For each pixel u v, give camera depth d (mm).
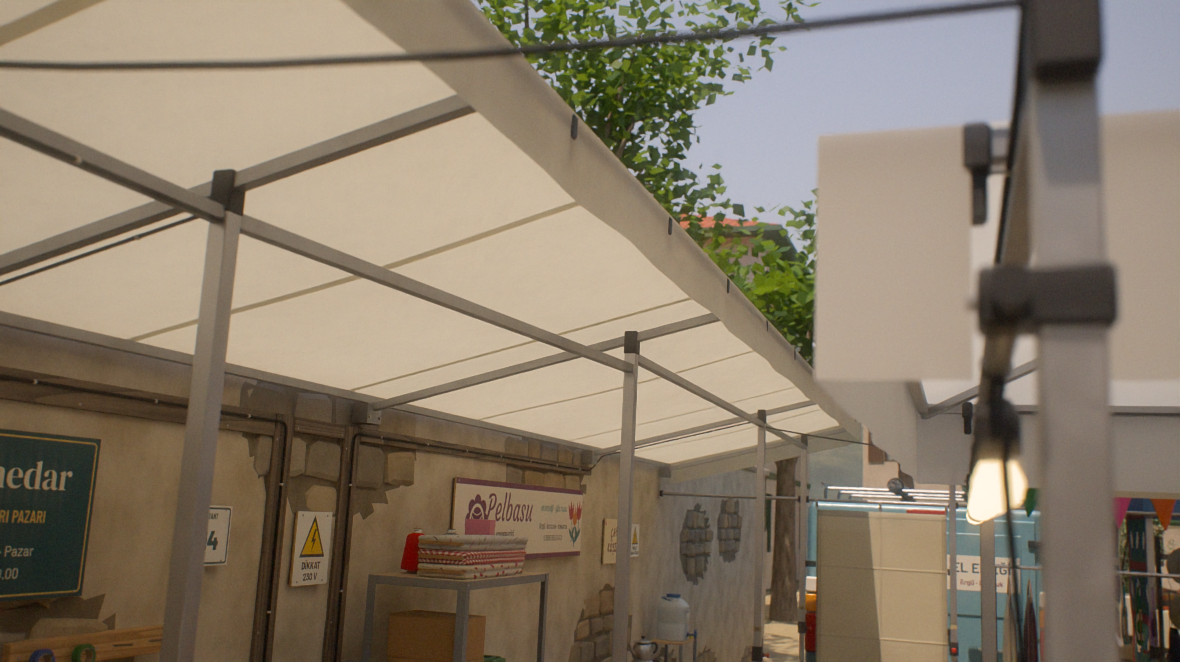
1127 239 954
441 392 3846
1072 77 674
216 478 3219
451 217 2374
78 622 2712
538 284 2964
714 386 5055
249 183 1893
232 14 1497
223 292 1872
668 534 8136
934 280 1004
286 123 1833
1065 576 627
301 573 3577
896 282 1015
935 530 7220
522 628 5420
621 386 4606
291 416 3549
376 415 3950
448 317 3098
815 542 7914
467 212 2365
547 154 1859
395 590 4208
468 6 1566
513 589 5323
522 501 5378
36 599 2581
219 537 3185
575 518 6110
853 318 1023
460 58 879
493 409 4649
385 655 4124
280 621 3503
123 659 2863
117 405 2819
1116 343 941
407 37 1391
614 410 5172
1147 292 940
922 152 1029
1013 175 1032
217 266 1872
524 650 5448
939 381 2984
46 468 2587
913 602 7182
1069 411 642
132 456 2894
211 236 1888
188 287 2498
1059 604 626
